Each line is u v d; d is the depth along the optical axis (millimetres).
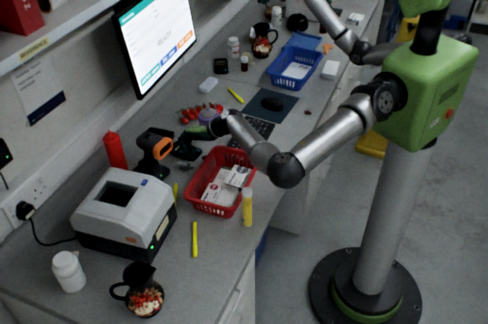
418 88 1235
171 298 1184
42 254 1297
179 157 1601
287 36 2276
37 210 1344
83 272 1209
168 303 1174
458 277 2270
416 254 2378
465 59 1291
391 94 1248
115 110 1517
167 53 1522
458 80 1323
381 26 3598
